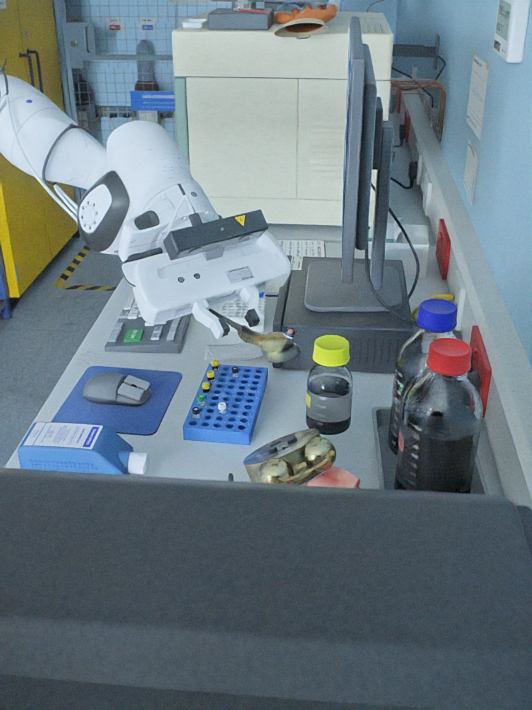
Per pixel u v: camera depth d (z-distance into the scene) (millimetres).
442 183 1913
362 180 1116
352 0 4226
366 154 1096
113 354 1403
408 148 2680
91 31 3838
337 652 393
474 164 1652
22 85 1165
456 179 1904
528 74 1207
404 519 477
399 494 503
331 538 462
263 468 982
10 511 482
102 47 4461
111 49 4462
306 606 416
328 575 436
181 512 483
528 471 921
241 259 971
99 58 3899
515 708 375
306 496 496
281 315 1332
